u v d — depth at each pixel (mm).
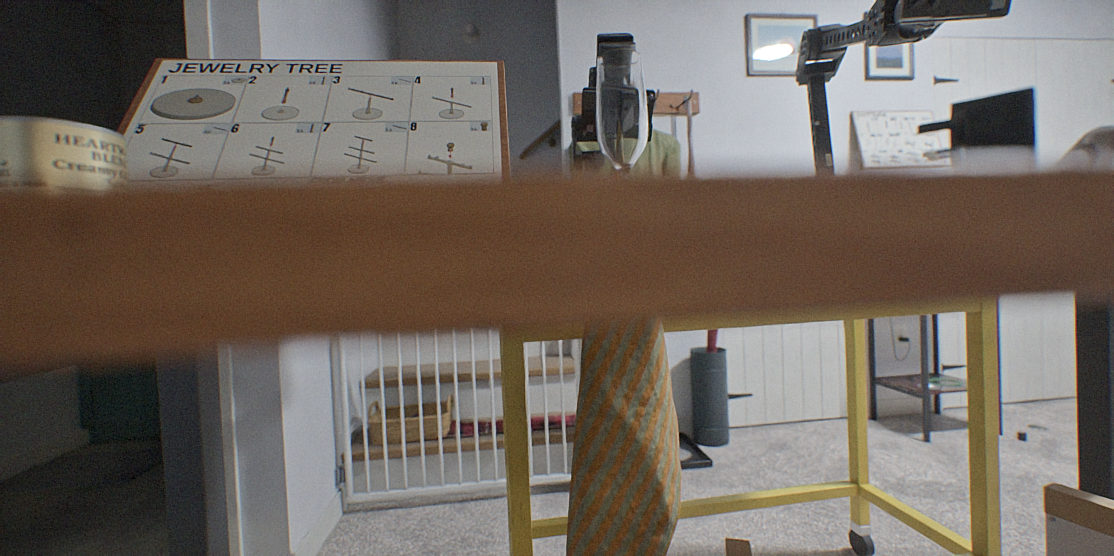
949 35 2412
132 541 1546
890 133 2334
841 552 1329
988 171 93
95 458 2273
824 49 996
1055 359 2520
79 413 2479
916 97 2396
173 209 76
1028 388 2503
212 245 77
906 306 92
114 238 75
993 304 95
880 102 2373
